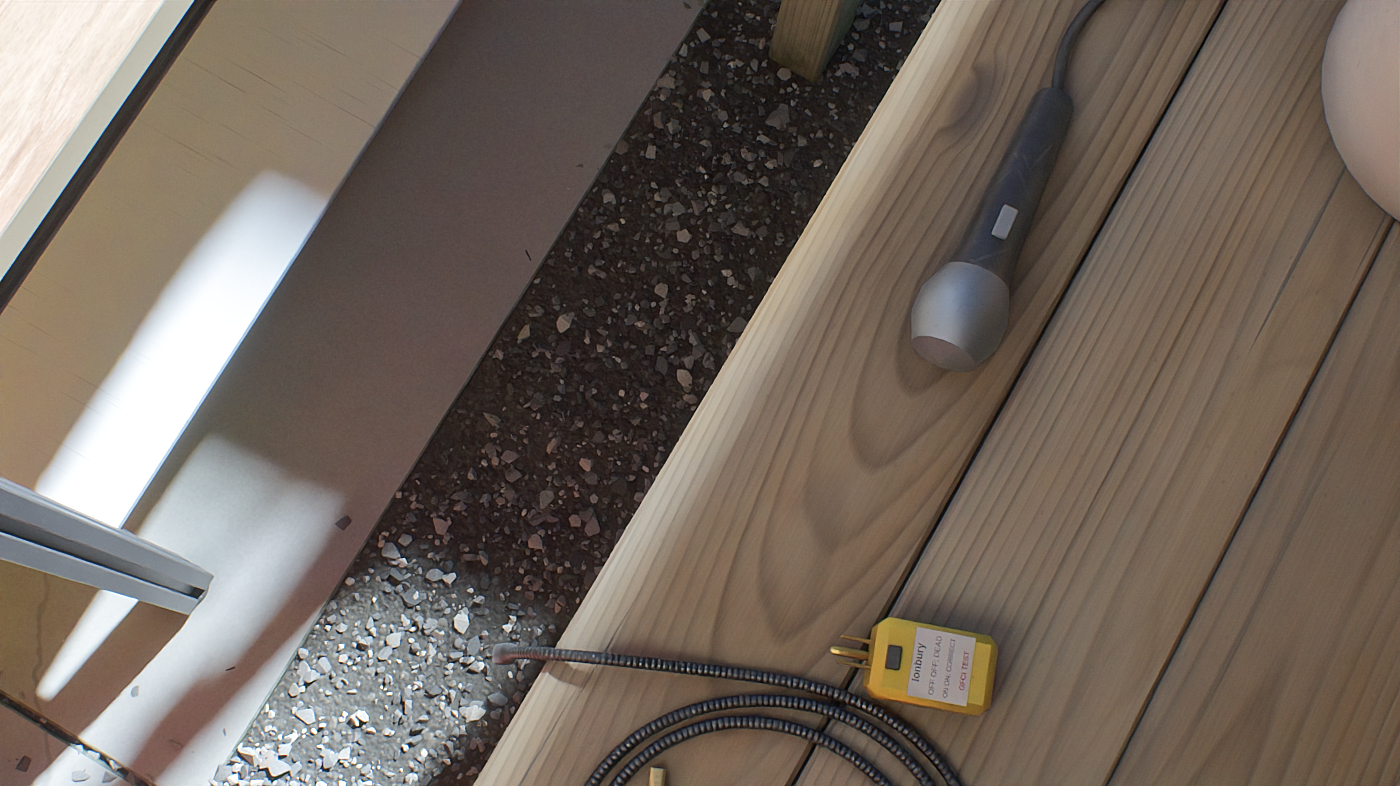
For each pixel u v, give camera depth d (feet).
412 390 5.793
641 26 6.117
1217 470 2.852
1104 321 2.896
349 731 5.563
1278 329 2.910
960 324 2.715
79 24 3.011
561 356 5.869
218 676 5.558
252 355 5.787
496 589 5.690
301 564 5.649
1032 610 2.785
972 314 2.714
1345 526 2.845
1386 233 2.967
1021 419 2.851
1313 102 3.002
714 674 2.712
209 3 3.288
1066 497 2.828
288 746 5.532
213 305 5.049
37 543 4.000
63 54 2.998
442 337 5.837
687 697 2.724
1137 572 2.808
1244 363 2.894
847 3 5.576
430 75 6.033
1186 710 2.765
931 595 2.781
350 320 5.831
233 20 5.239
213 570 5.629
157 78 3.249
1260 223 2.949
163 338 5.020
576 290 5.921
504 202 5.950
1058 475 2.835
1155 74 2.996
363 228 5.902
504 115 6.017
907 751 2.709
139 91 3.211
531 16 6.101
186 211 5.104
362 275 5.867
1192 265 2.926
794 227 6.014
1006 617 2.780
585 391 5.848
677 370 5.872
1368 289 2.935
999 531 2.809
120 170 5.119
